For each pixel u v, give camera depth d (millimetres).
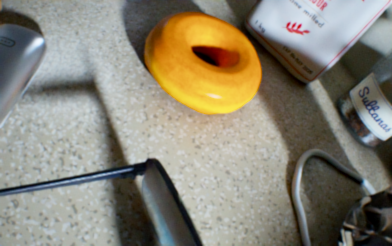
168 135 214
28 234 142
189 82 208
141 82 230
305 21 273
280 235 205
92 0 260
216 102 216
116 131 199
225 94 215
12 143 165
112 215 168
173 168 202
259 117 261
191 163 209
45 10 232
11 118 172
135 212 175
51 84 198
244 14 349
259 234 199
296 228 213
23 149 166
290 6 273
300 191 234
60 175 168
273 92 286
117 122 203
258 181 223
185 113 231
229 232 191
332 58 277
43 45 195
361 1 226
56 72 204
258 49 318
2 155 158
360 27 242
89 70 217
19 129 171
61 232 151
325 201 239
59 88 198
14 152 162
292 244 204
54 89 197
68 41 224
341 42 260
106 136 194
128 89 222
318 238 216
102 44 236
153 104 224
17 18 215
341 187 256
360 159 291
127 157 193
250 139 243
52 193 160
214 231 188
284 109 280
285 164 243
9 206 145
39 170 164
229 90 215
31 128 175
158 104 225
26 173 159
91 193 170
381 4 218
